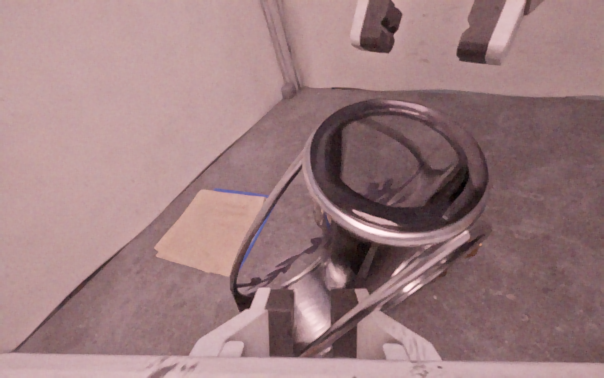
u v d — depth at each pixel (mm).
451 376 52
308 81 700
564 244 285
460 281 285
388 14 109
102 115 388
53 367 56
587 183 327
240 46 563
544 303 253
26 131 324
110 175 411
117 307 371
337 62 622
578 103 425
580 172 340
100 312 372
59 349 347
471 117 465
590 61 401
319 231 376
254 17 580
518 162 374
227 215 432
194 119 516
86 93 367
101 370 55
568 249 281
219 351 70
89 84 368
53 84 337
